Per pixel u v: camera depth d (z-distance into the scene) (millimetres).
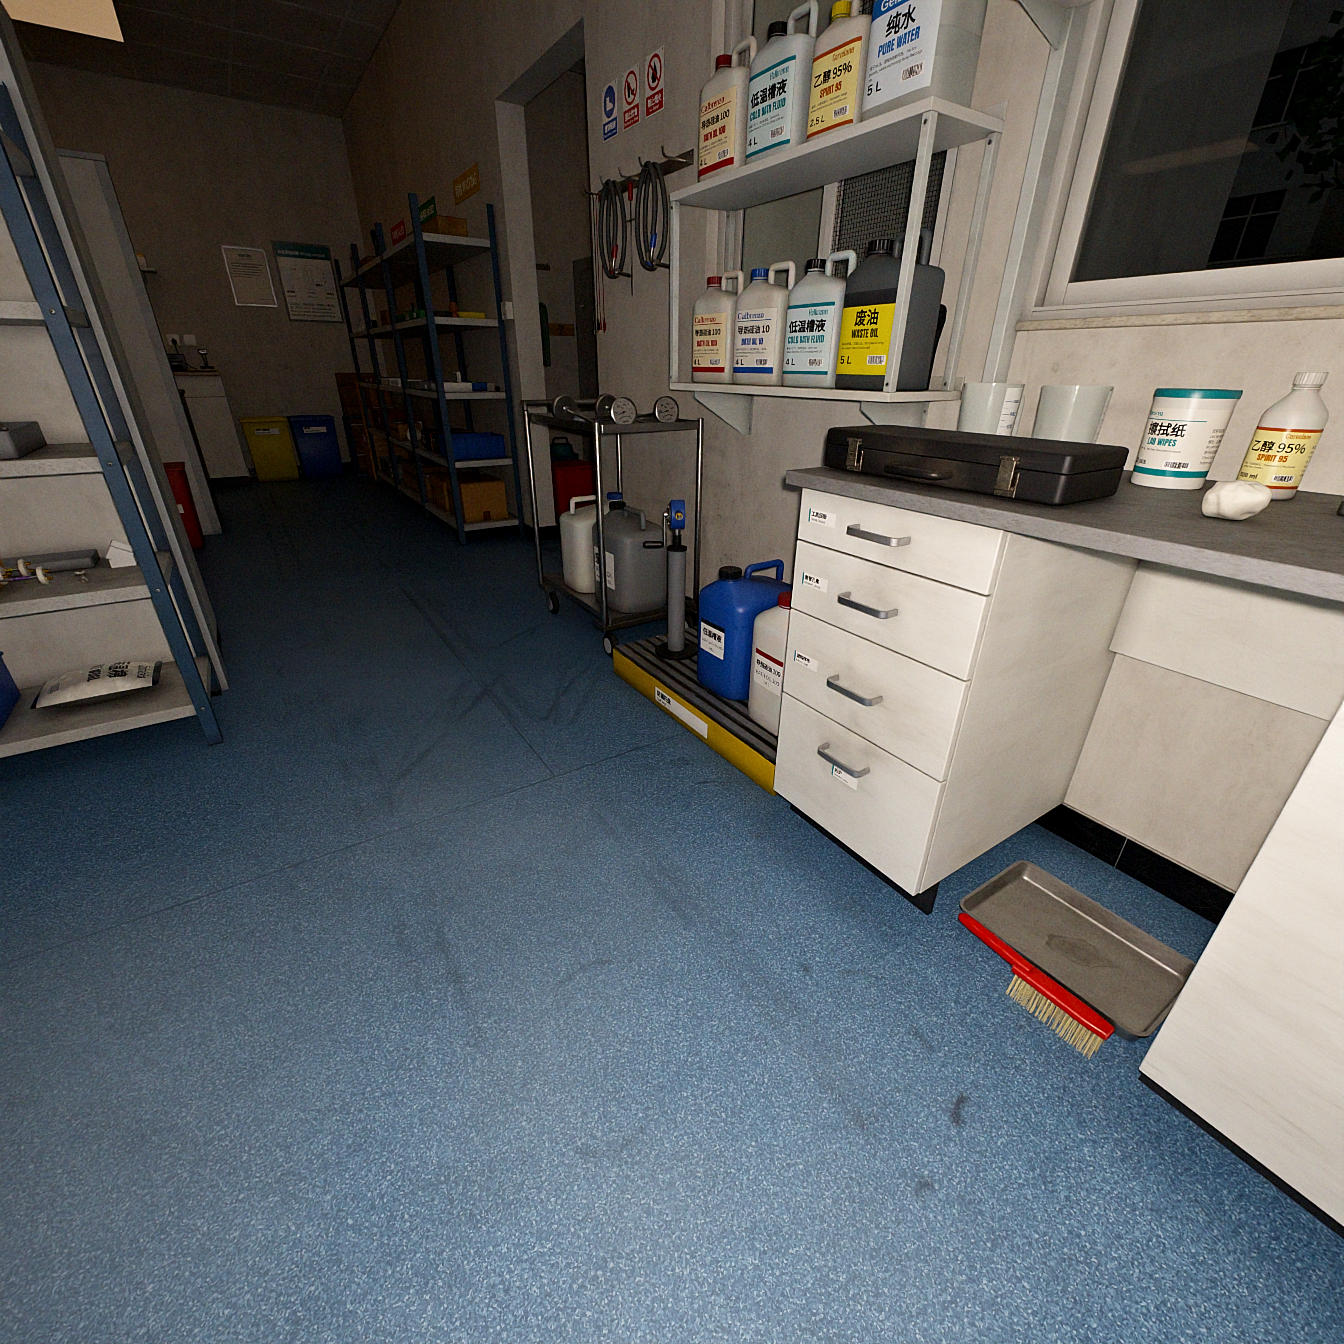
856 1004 1123
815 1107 966
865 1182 878
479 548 3892
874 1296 770
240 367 5866
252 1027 1075
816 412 1863
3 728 1675
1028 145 1248
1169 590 1186
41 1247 805
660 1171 888
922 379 1421
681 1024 1086
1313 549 692
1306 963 730
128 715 1742
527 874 1403
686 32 1933
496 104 3097
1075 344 1263
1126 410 1218
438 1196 859
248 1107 959
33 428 1612
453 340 4478
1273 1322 752
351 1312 753
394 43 4047
